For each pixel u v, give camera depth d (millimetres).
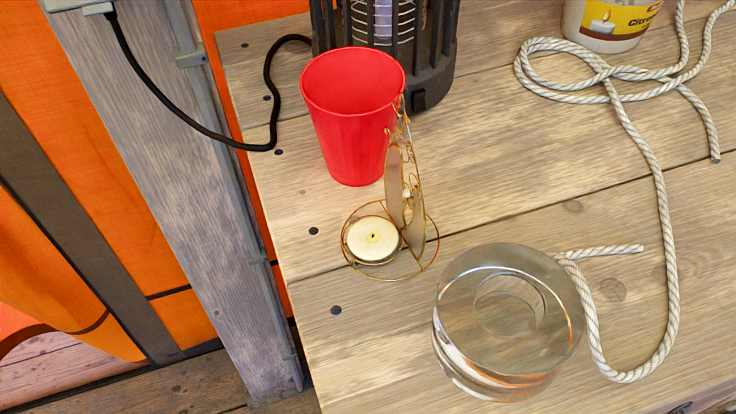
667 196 449
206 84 558
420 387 362
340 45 496
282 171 472
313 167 474
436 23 443
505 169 469
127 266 994
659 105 510
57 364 1305
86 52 507
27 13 613
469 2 613
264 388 1207
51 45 649
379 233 416
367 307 397
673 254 410
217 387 1266
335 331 386
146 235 948
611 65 544
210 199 706
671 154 475
